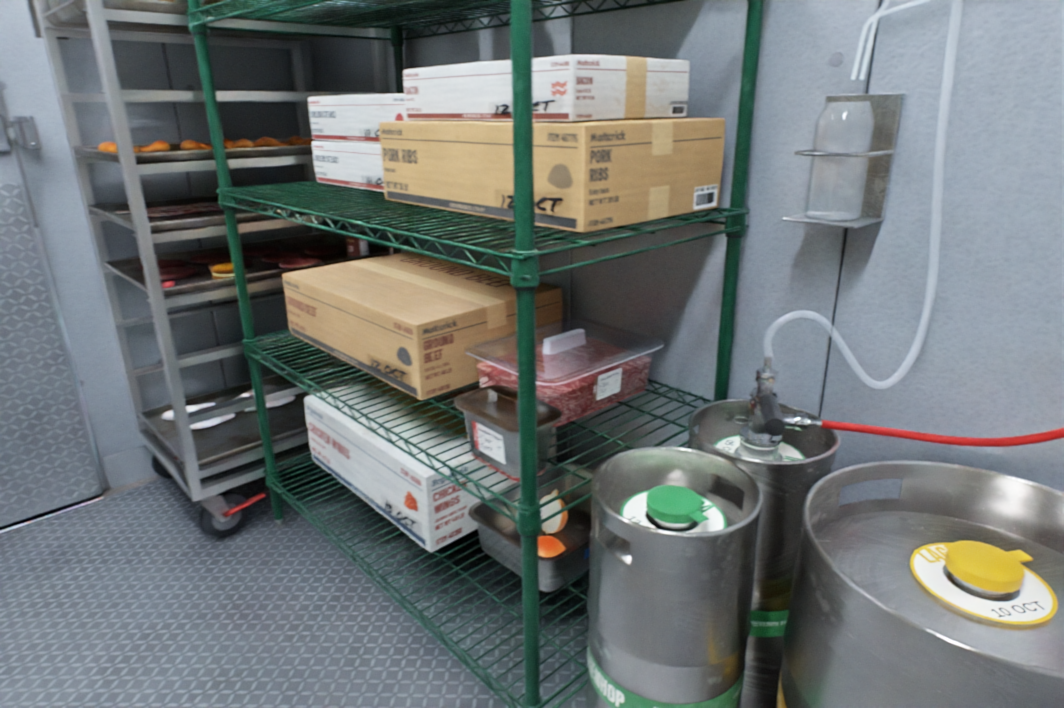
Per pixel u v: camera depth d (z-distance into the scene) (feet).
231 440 6.253
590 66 3.191
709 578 2.853
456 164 3.762
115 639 4.933
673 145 3.466
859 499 3.861
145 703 4.401
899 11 3.158
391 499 5.094
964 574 2.664
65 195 6.083
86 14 4.840
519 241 2.781
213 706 4.365
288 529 6.161
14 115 5.725
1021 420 3.184
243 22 5.147
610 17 4.333
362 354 4.813
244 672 4.618
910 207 3.313
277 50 6.992
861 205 3.438
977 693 2.216
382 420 5.475
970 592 2.672
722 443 3.853
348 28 5.694
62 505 6.514
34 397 6.145
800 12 3.477
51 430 6.295
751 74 3.583
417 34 5.696
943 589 2.693
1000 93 2.954
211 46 6.580
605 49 4.419
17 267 5.840
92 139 6.119
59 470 6.417
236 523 6.080
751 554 2.981
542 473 3.470
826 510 3.257
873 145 3.332
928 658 2.287
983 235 3.120
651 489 3.225
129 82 6.205
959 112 3.078
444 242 3.147
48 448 6.314
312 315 5.277
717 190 3.834
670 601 2.882
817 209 3.605
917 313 3.402
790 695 2.988
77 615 5.175
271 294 7.282
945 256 3.252
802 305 3.834
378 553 5.806
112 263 6.240
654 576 2.873
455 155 3.753
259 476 6.021
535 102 3.337
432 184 3.984
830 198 3.543
